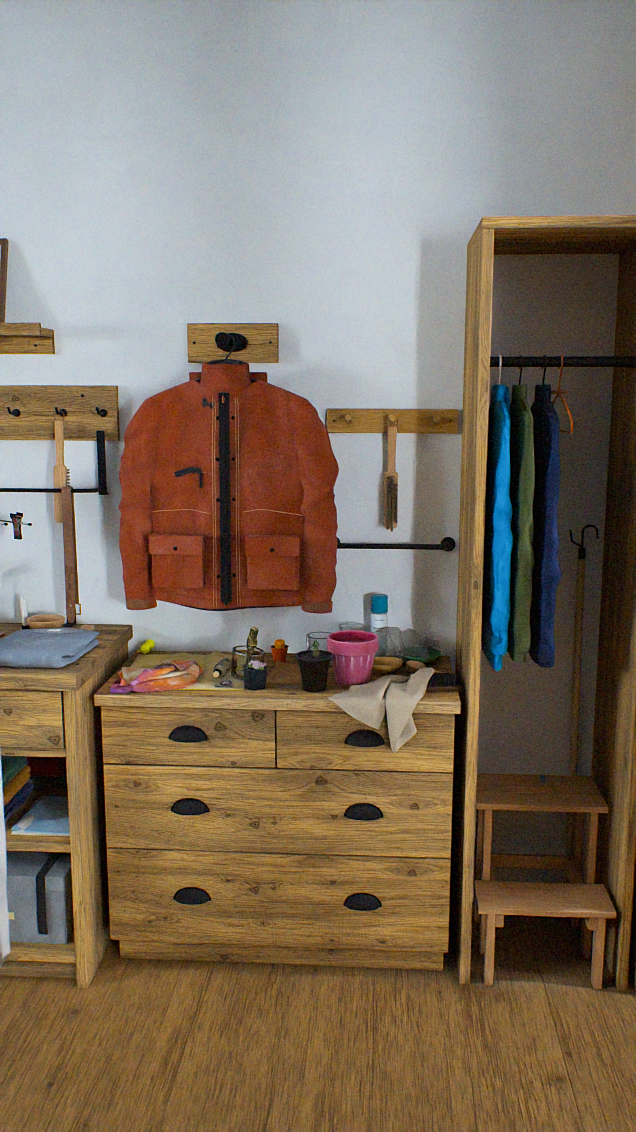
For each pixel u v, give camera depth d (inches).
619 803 104.30
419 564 115.46
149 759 103.06
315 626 117.64
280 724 101.41
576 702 115.58
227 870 104.74
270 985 105.08
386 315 110.64
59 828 105.31
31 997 102.93
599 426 111.26
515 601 97.37
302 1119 85.66
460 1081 90.42
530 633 97.93
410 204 108.34
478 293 94.49
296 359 112.17
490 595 100.75
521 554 95.17
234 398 106.62
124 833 104.76
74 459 115.95
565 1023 98.79
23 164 110.32
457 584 115.59
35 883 105.12
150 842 104.75
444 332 110.55
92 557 117.95
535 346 110.16
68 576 113.61
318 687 102.48
